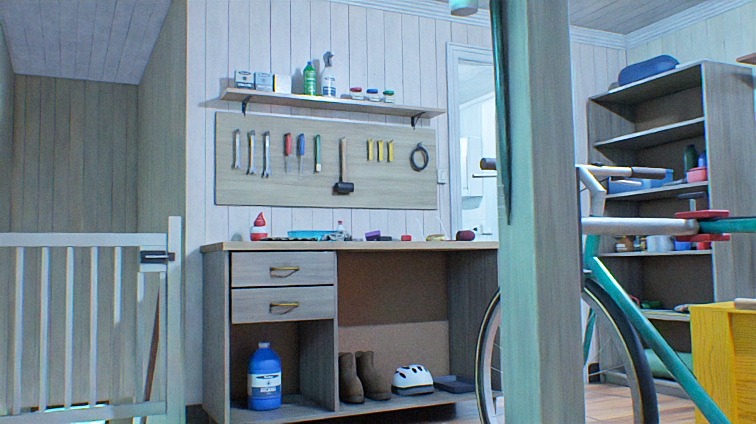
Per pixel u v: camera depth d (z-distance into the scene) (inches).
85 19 156.61
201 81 127.42
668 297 161.49
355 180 138.94
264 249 108.27
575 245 44.39
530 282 43.08
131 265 208.02
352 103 133.39
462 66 199.87
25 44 173.08
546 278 43.13
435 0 149.21
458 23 154.10
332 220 136.85
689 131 148.47
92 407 115.67
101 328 202.87
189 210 124.58
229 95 125.33
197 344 123.32
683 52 159.93
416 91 147.83
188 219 124.38
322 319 118.95
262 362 115.65
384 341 138.60
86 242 117.05
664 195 157.56
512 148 45.07
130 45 175.55
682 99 158.75
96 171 205.75
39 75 200.80
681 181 144.18
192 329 123.14
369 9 144.32
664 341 56.05
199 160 126.10
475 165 235.80
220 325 108.87
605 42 172.60
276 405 116.25
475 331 135.96
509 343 45.00
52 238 114.77
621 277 166.11
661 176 69.73
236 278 106.53
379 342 138.09
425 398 123.41
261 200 129.95
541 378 42.34
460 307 141.27
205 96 127.58
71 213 201.76
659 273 164.08
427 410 134.30
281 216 132.21
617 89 157.83
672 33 162.95
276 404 116.26
